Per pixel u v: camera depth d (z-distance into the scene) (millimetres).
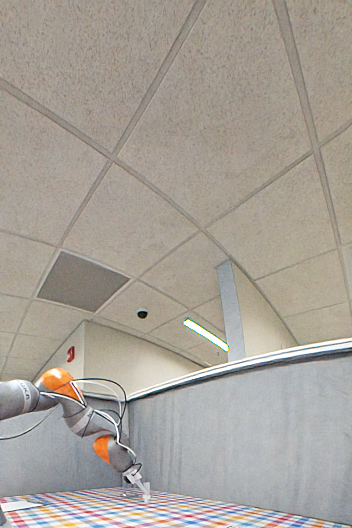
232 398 1039
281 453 882
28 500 1176
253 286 1085
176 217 672
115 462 1073
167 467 1518
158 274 1158
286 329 1498
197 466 1302
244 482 1062
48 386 837
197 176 438
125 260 1034
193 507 1035
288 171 328
